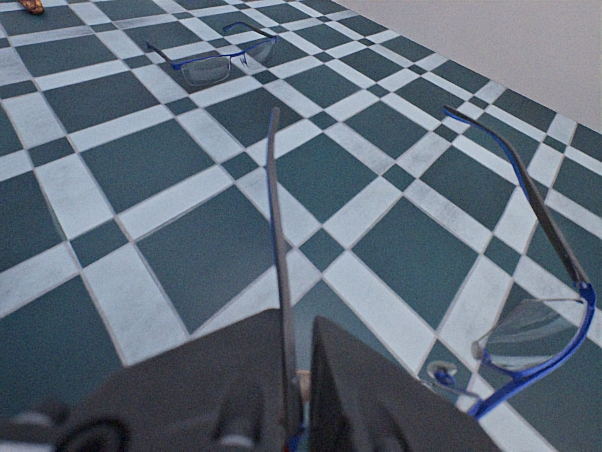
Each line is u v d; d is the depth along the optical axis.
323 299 0.199
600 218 0.300
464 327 0.201
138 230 0.211
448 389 0.105
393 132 0.346
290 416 0.075
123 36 0.399
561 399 0.180
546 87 0.449
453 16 0.497
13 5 0.410
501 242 0.258
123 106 0.301
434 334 0.195
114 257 0.196
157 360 0.059
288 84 0.382
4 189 0.217
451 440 0.055
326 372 0.074
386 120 0.361
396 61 0.487
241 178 0.260
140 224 0.215
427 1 0.516
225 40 0.440
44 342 0.159
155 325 0.173
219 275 0.199
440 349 0.189
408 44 0.549
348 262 0.221
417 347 0.187
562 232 0.278
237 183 0.256
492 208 0.285
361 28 0.568
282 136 0.309
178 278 0.193
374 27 0.583
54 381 0.149
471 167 0.324
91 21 0.414
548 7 0.408
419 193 0.283
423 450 0.051
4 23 0.374
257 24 0.500
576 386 0.187
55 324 0.165
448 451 0.052
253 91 0.358
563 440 0.166
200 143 0.282
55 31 0.380
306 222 0.239
